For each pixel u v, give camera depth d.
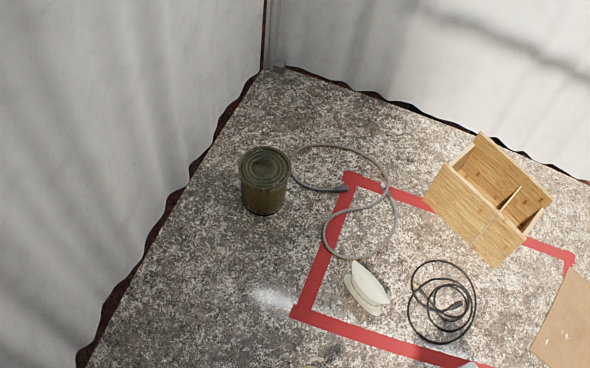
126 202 0.756
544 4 0.812
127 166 0.730
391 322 0.858
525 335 0.854
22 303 0.525
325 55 1.184
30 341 0.546
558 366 0.806
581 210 1.075
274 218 0.971
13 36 0.368
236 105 2.150
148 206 0.867
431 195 1.001
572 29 0.826
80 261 0.676
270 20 1.102
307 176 1.044
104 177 0.643
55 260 0.591
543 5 0.815
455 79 1.080
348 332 0.838
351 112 1.178
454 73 1.067
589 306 0.898
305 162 1.067
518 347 0.837
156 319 0.809
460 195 0.922
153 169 0.828
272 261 0.912
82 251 0.676
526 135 1.113
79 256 0.669
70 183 0.574
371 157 1.097
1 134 0.408
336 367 0.794
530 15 0.852
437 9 0.955
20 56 0.391
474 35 0.957
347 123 1.154
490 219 0.880
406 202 1.030
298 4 1.081
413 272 0.924
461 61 1.030
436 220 1.010
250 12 1.030
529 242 0.998
